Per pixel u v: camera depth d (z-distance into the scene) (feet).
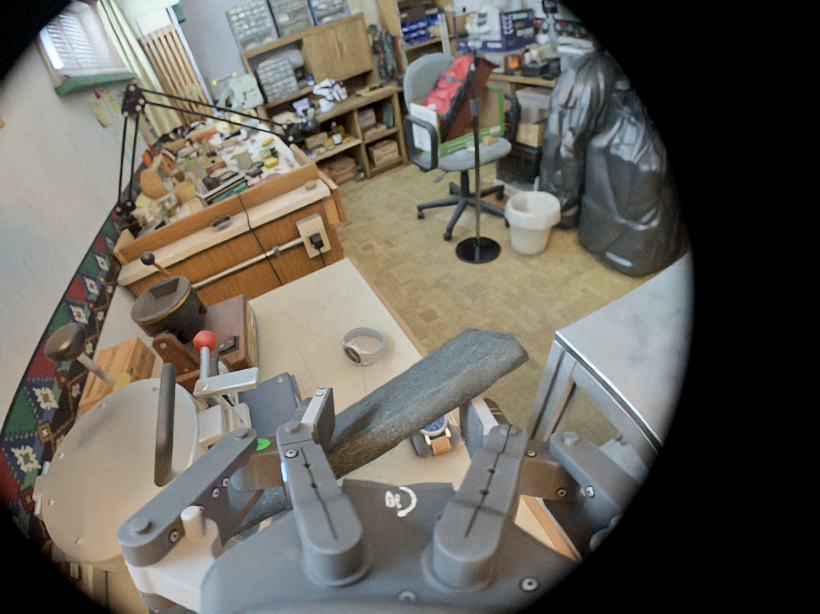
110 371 1.822
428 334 5.129
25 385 1.533
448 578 0.180
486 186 7.759
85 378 2.023
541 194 5.457
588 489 0.245
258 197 3.109
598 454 0.275
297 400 1.467
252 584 0.196
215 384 0.882
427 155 6.313
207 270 3.187
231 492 0.376
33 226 2.064
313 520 0.219
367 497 0.274
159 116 6.757
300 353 1.764
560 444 0.304
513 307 4.994
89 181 3.124
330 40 8.346
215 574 0.205
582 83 4.310
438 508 0.252
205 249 3.060
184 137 6.504
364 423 0.491
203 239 2.960
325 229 3.303
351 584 0.191
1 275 1.639
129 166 4.458
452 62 5.555
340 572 0.193
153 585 0.229
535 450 0.326
